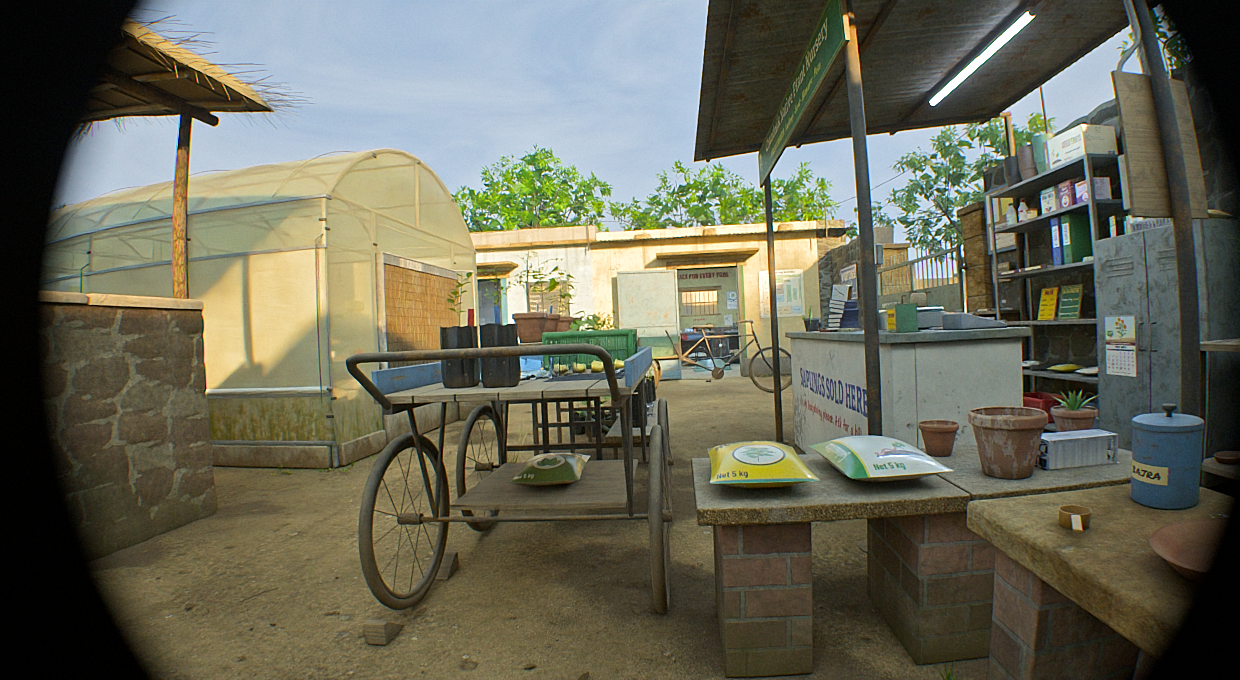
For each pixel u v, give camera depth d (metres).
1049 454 1.327
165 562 1.970
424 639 1.521
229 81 2.517
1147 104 1.276
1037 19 2.543
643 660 1.400
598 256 9.676
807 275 9.471
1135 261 2.442
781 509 1.242
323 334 3.750
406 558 2.141
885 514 1.228
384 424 4.473
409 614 1.673
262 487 3.236
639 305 9.449
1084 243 3.072
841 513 1.234
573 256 9.701
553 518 1.729
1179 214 1.235
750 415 5.378
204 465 2.603
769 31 2.494
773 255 4.045
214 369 3.805
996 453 1.304
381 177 4.560
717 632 1.526
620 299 9.414
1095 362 3.276
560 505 1.797
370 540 1.485
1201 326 2.031
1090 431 1.385
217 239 3.807
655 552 1.420
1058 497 0.917
